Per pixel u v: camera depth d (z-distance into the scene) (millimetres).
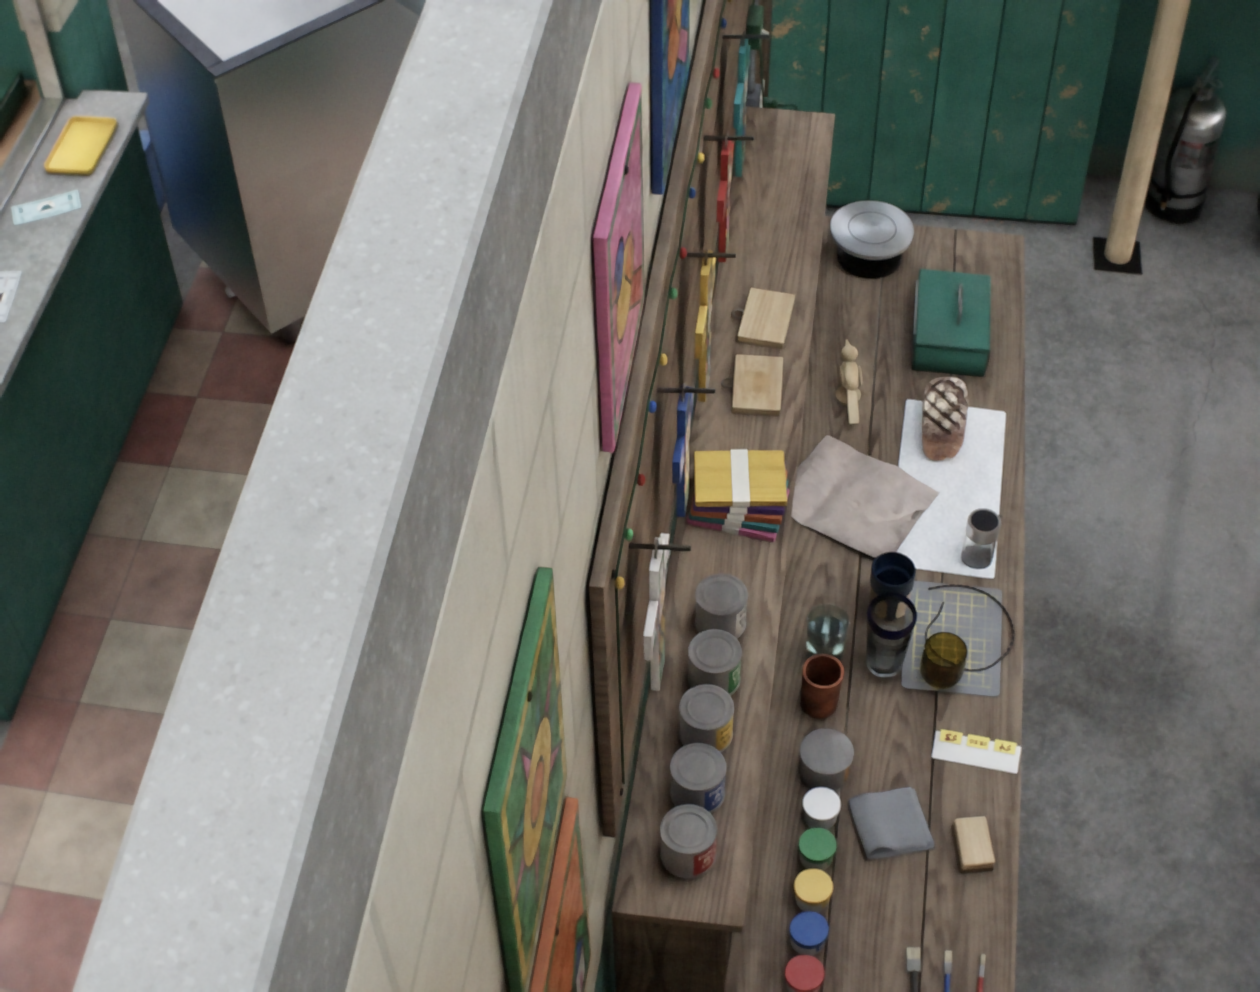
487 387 1328
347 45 4417
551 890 1933
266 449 1115
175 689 1004
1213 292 5145
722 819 2700
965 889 2969
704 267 2554
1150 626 4387
